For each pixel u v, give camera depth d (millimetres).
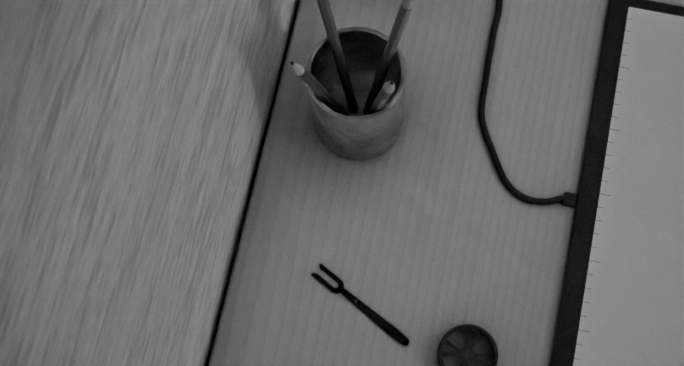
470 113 719
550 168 707
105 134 389
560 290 683
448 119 718
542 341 674
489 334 661
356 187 705
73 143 357
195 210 565
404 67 627
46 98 325
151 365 536
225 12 542
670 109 711
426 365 671
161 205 491
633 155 702
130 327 480
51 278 362
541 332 676
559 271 687
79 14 338
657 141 704
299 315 682
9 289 326
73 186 366
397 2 743
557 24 736
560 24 736
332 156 712
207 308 654
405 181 706
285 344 677
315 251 694
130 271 461
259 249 695
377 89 673
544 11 739
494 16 736
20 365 349
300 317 681
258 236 697
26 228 330
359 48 664
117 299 449
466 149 712
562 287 681
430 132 715
